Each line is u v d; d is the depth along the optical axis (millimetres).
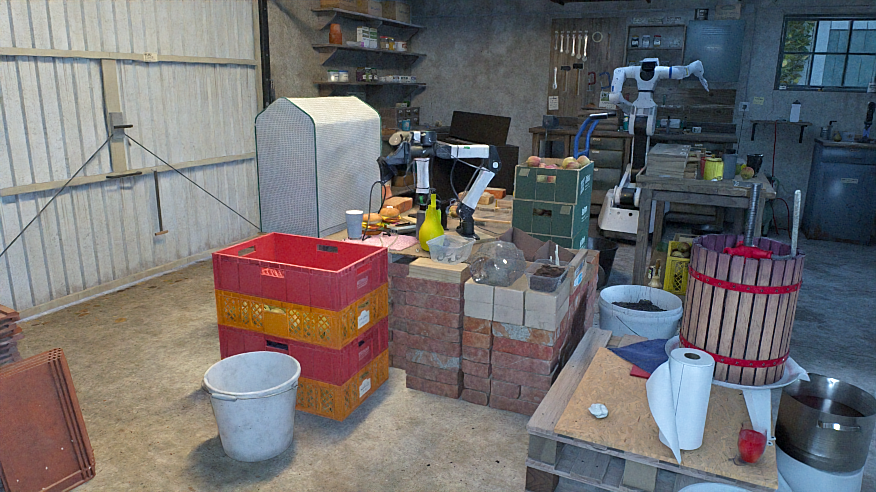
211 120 4394
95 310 3432
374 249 2547
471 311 2403
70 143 3433
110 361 2810
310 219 2816
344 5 5246
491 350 2438
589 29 6112
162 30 3917
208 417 2359
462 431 2297
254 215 4966
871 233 5095
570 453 2166
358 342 2625
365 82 5719
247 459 2080
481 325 2398
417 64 7012
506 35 6508
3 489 1902
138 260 3966
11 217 3175
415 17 6864
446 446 2199
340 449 2170
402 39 6775
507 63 6574
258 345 2432
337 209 2961
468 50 6721
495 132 5058
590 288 3056
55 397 1896
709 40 5510
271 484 1970
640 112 5135
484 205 4314
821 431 1703
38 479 1833
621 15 5987
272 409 2041
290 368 2243
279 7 4835
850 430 1628
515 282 2394
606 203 5143
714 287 1747
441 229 2641
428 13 6814
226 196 4637
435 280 2444
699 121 5894
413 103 7146
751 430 1666
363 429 2299
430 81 6993
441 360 2518
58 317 3318
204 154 4361
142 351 2923
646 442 1740
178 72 4080
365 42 5790
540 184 2774
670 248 3538
